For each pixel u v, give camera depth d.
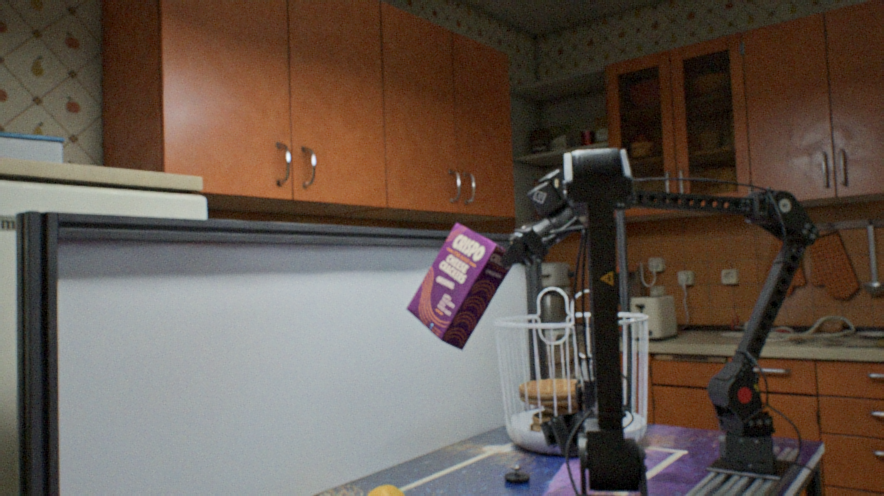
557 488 1.403
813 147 2.632
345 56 2.203
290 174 1.998
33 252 0.984
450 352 1.828
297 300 1.420
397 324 1.665
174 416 1.185
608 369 0.877
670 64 3.000
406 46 2.444
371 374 1.581
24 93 1.756
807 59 2.650
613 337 0.873
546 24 3.630
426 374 1.741
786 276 1.418
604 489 0.880
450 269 1.363
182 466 1.191
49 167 1.264
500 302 2.041
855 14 2.552
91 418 1.073
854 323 2.830
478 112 2.769
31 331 0.976
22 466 0.979
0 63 1.717
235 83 1.869
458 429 1.835
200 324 1.237
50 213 1.006
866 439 2.303
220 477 1.249
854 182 2.545
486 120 2.811
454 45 2.670
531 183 3.646
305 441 1.413
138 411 1.134
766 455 1.333
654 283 3.365
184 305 1.214
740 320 3.111
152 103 1.731
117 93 1.849
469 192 2.686
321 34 2.128
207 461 1.230
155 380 1.162
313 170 2.011
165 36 1.716
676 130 2.967
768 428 1.368
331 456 1.467
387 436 1.611
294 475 1.385
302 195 2.028
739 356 1.399
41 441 0.985
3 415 1.157
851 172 2.551
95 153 1.886
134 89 1.791
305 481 1.406
